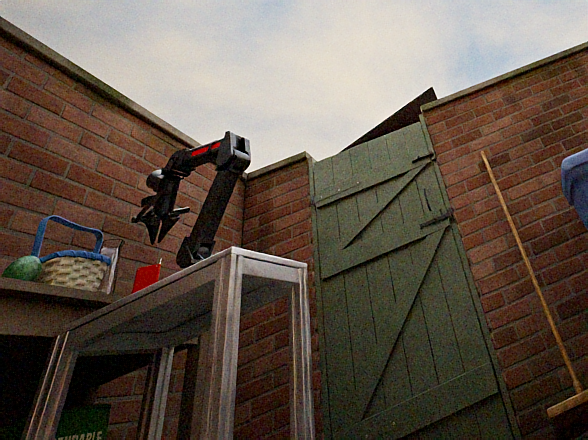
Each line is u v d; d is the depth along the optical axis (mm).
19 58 1509
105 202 1638
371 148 2689
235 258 901
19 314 870
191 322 1095
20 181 1361
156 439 967
